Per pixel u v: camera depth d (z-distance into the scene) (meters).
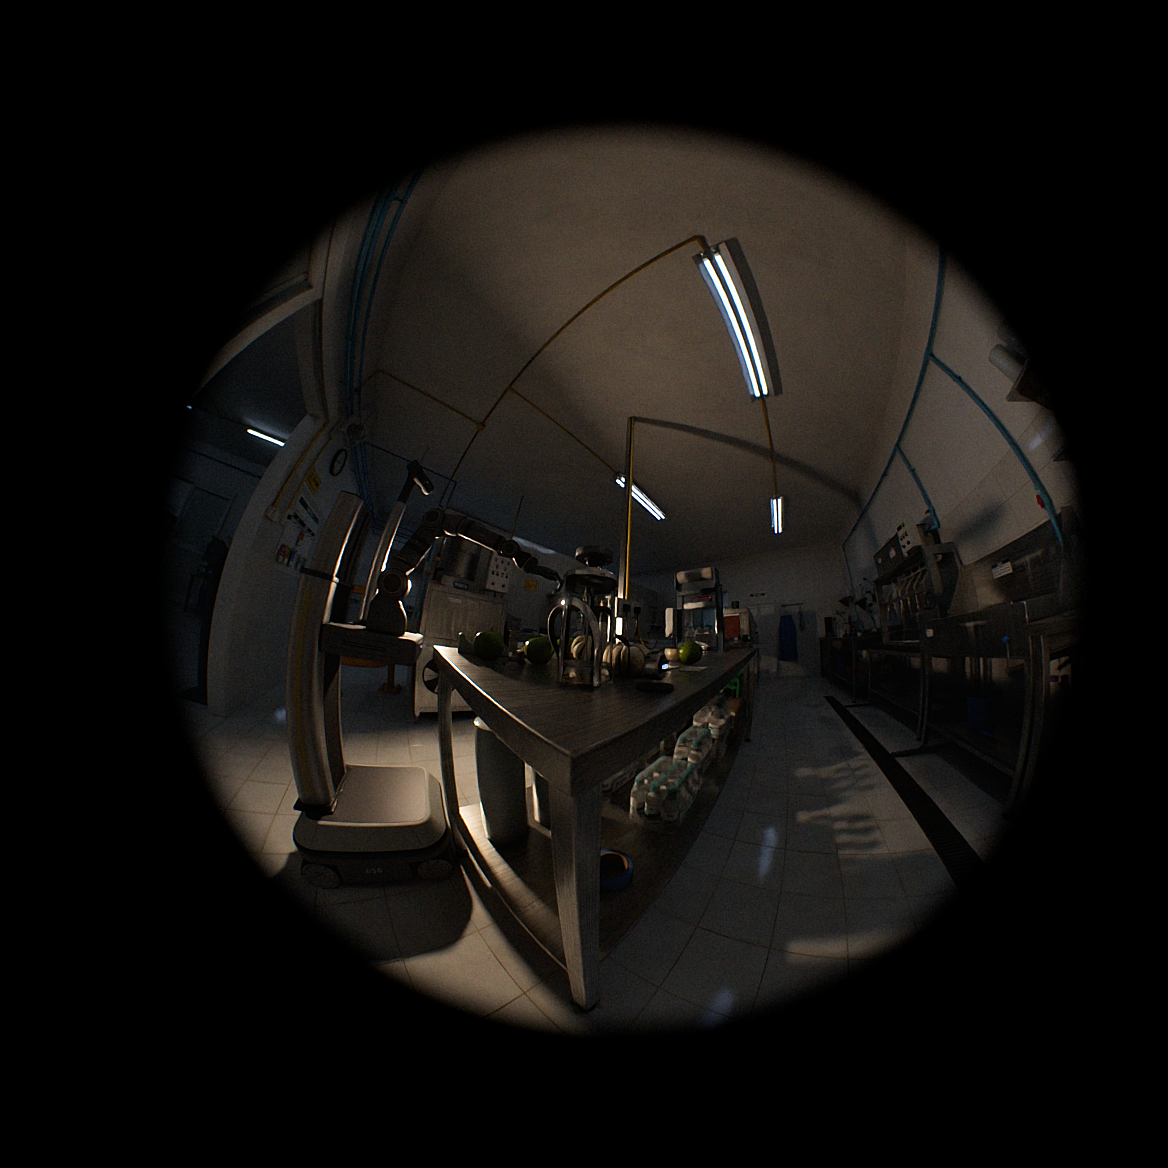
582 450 2.187
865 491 1.860
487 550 2.500
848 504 2.387
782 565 4.191
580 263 0.522
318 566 0.277
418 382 1.073
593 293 0.720
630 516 1.420
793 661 3.584
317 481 0.765
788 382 1.129
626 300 0.770
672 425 1.812
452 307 0.607
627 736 0.164
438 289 0.448
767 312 0.674
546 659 0.520
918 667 1.020
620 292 0.717
